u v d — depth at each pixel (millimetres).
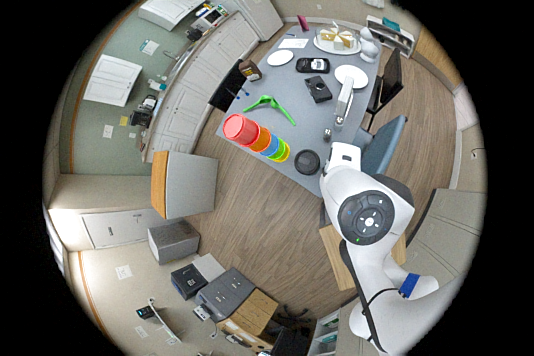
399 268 156
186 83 1193
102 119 638
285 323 1254
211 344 607
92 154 669
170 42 777
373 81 358
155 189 1243
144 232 1474
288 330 801
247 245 1547
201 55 1038
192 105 1491
